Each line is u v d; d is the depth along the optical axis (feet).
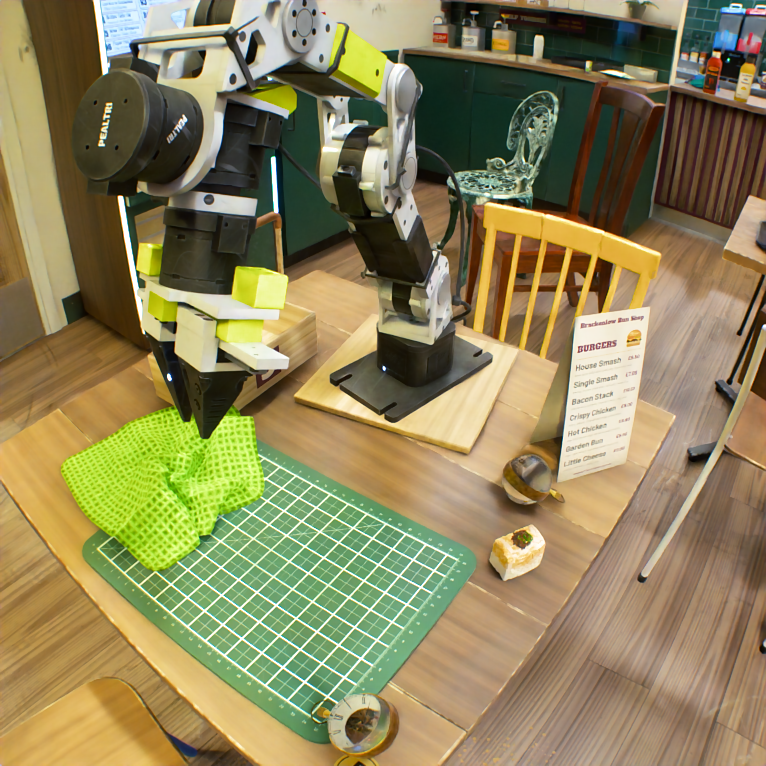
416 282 2.310
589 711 3.784
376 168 1.722
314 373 2.901
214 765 3.419
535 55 11.141
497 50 10.888
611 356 2.145
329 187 1.818
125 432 2.482
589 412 2.225
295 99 1.288
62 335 7.805
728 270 10.074
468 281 8.111
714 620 4.332
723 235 11.236
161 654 1.674
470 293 8.241
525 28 11.324
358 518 2.169
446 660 1.711
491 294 8.805
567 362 2.191
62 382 6.910
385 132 1.740
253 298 1.135
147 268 1.323
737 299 9.115
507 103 10.777
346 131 1.772
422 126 12.209
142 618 1.777
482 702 1.587
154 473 2.094
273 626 1.786
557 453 2.470
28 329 7.504
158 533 2.020
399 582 1.943
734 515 5.292
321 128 1.752
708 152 10.498
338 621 1.813
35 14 5.453
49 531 2.035
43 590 4.465
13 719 3.500
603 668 4.079
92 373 7.075
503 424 2.619
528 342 7.773
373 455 2.453
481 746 3.612
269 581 1.929
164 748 2.241
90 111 0.901
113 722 2.311
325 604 1.865
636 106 6.104
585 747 3.546
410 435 2.531
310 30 1.119
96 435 2.496
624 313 2.082
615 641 4.272
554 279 9.288
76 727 2.262
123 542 1.949
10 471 2.275
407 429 2.529
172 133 0.933
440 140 12.126
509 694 3.953
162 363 1.370
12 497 2.182
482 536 2.117
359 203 1.801
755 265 4.351
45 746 2.172
